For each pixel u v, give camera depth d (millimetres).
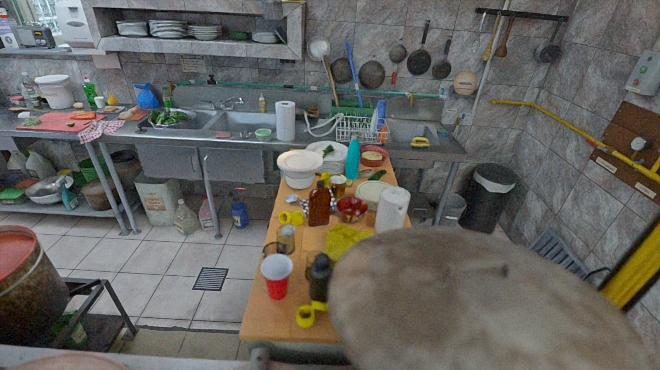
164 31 1866
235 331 1762
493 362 372
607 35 1733
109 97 2278
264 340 859
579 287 524
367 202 1347
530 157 2390
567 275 563
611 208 1669
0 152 2587
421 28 2092
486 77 2272
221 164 2009
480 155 2644
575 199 1926
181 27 1953
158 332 1724
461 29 2092
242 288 2023
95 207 2271
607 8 1735
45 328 1176
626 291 672
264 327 867
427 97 2363
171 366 804
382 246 627
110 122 2041
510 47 2152
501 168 2457
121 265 2116
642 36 1523
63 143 2601
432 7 2019
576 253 1893
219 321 1810
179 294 1950
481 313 434
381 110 2110
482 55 2185
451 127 2501
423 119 2447
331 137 2042
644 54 1435
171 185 2359
